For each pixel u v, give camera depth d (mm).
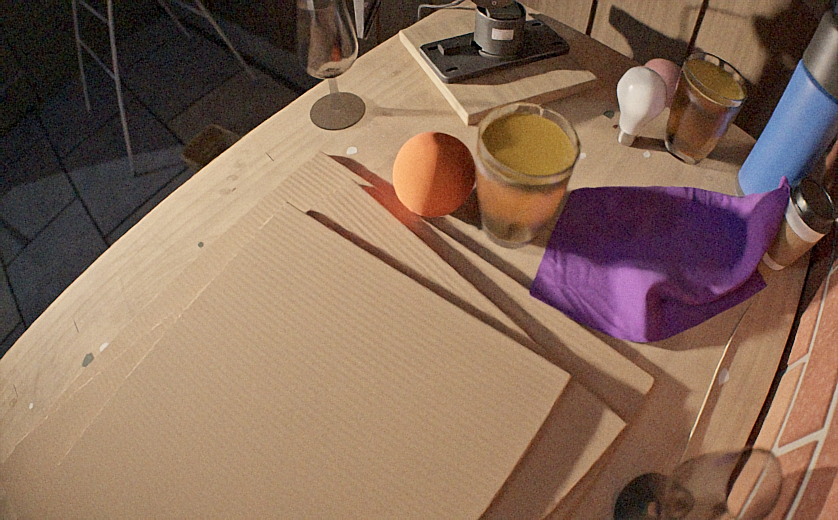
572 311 419
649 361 393
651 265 429
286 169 523
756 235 399
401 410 363
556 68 579
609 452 346
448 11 683
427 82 591
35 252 1515
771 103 651
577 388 372
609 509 326
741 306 413
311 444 349
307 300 416
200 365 384
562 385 367
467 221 479
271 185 512
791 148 379
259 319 407
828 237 425
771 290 420
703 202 466
